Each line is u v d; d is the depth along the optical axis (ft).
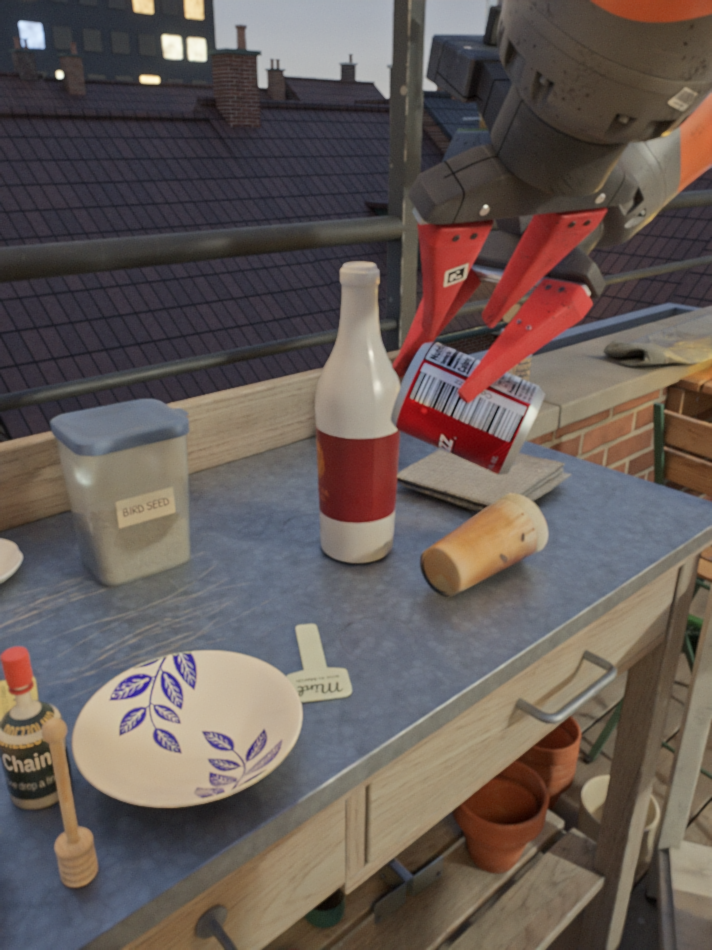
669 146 1.698
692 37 0.954
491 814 3.849
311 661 2.058
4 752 1.553
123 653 2.095
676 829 4.369
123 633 2.179
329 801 1.710
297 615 2.268
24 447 2.695
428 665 2.059
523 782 3.779
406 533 2.740
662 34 0.952
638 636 2.876
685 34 0.950
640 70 0.996
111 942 1.385
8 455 2.665
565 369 5.893
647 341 6.706
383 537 2.529
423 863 3.744
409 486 3.022
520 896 3.575
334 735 1.816
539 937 3.393
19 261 3.110
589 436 5.637
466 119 4.027
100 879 1.461
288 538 2.699
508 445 1.688
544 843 3.873
